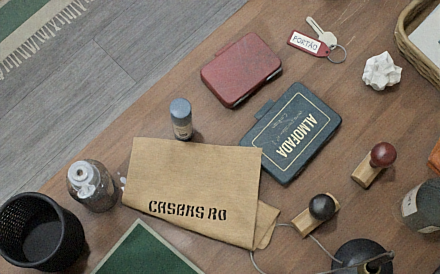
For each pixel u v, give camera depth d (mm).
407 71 765
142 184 706
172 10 1674
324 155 733
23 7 1671
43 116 1583
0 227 623
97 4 1678
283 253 699
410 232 707
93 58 1631
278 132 723
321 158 732
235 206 697
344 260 684
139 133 739
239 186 704
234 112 748
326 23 784
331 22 784
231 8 1677
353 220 711
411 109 751
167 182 706
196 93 754
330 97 754
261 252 699
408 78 763
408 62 769
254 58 745
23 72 1619
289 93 737
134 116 745
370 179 706
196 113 747
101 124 1578
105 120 1581
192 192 702
